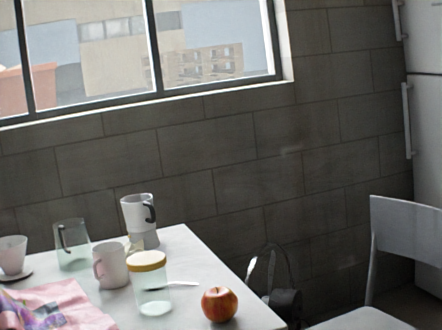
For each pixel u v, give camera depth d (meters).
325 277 2.466
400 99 2.447
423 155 2.302
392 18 2.368
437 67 2.091
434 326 2.179
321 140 2.342
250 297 1.133
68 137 1.995
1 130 1.906
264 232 2.323
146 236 1.488
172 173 2.150
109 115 2.033
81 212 2.056
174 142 2.133
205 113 2.154
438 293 2.337
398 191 2.525
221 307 1.008
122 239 1.610
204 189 2.204
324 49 2.278
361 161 2.427
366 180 2.452
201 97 2.139
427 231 1.403
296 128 2.293
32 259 1.511
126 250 1.365
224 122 2.186
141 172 2.109
